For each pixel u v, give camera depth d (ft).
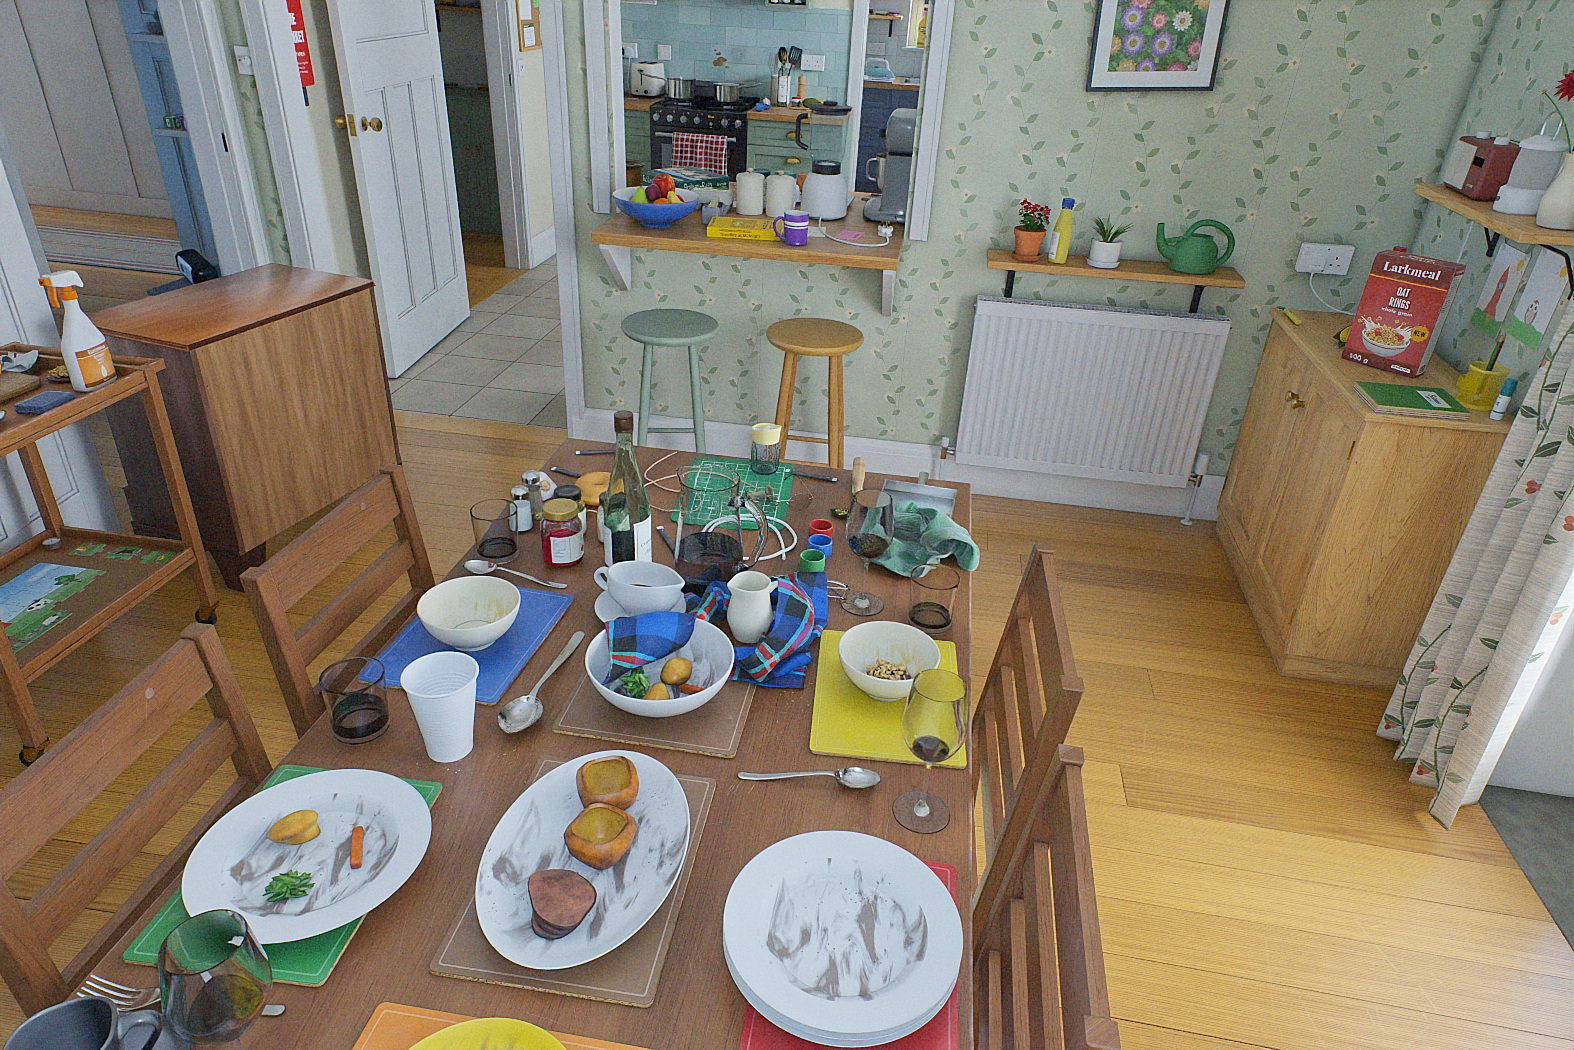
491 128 21.441
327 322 10.015
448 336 16.501
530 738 4.555
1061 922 3.314
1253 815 7.803
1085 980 2.952
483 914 3.597
